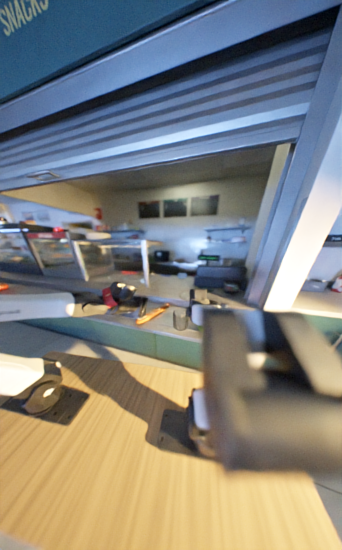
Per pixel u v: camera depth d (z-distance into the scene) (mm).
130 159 585
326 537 184
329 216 430
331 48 351
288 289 558
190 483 224
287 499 211
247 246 2420
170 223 2631
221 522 193
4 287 1000
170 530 187
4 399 343
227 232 2413
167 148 545
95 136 607
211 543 179
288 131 426
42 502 206
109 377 404
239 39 381
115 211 2855
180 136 520
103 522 192
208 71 448
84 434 281
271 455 64
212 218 2391
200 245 2647
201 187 2241
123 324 589
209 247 2615
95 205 2928
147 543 178
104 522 192
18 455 252
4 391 249
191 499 210
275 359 116
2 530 185
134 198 2628
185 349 956
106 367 437
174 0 334
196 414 218
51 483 223
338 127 353
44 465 241
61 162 696
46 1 396
